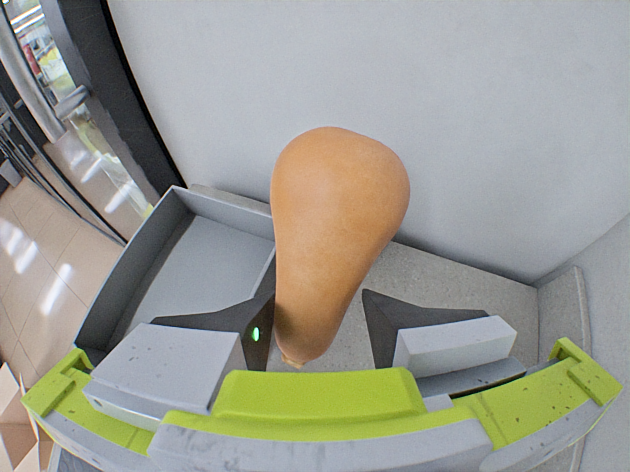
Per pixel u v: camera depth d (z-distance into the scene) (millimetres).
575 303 140
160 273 206
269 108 178
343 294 102
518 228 180
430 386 54
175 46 143
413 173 184
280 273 105
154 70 168
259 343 87
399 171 94
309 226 92
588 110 79
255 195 289
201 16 119
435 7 83
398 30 102
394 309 87
